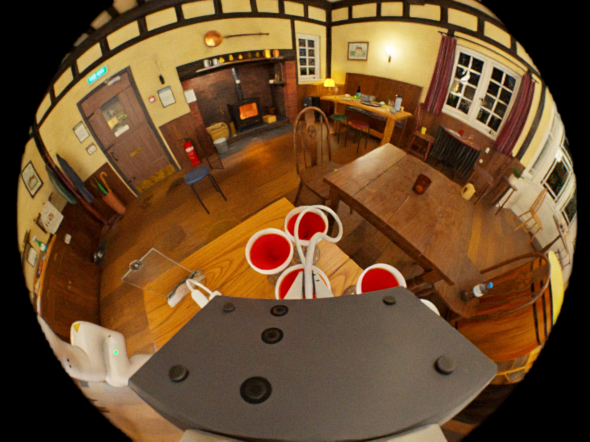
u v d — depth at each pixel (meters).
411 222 0.489
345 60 2.279
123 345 0.163
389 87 2.005
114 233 1.447
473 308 0.406
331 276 0.398
